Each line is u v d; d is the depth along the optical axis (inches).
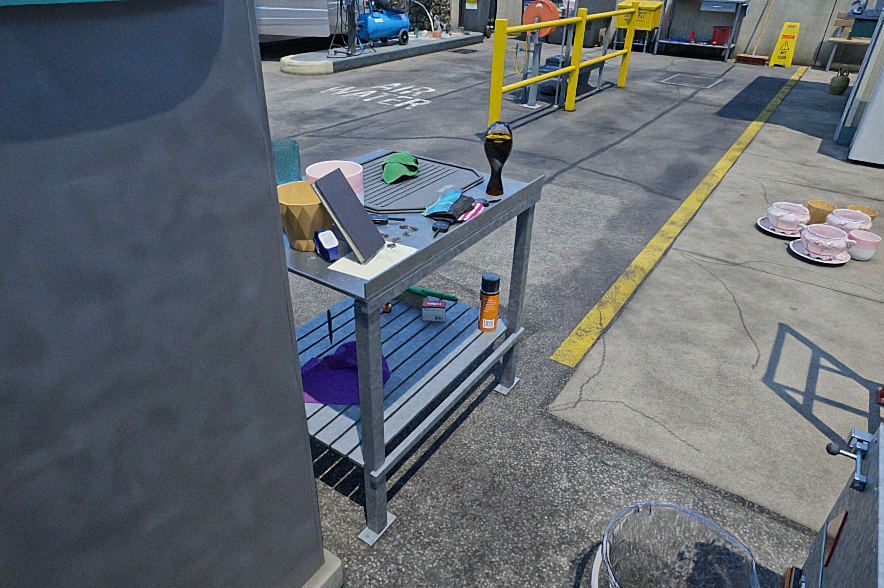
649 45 398.76
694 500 65.24
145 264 28.71
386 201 61.30
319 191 47.12
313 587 51.09
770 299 104.83
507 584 55.91
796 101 259.37
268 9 298.74
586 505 64.26
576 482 67.05
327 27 300.84
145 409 31.37
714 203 146.17
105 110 24.89
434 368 68.51
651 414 77.35
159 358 31.11
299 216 48.18
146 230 28.19
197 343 32.96
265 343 37.62
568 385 82.17
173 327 31.25
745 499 65.39
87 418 28.66
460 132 199.28
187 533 37.01
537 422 75.56
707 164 174.71
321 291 103.36
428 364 69.16
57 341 26.23
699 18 375.30
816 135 207.86
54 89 23.03
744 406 79.23
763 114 234.75
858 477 37.55
